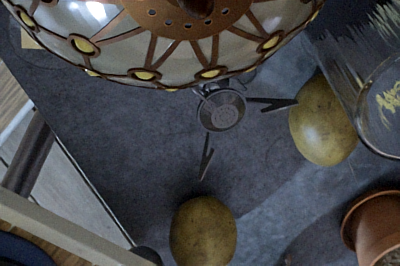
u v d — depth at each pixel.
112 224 1.945
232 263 0.831
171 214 0.774
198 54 0.306
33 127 1.225
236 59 0.323
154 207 0.765
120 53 0.309
